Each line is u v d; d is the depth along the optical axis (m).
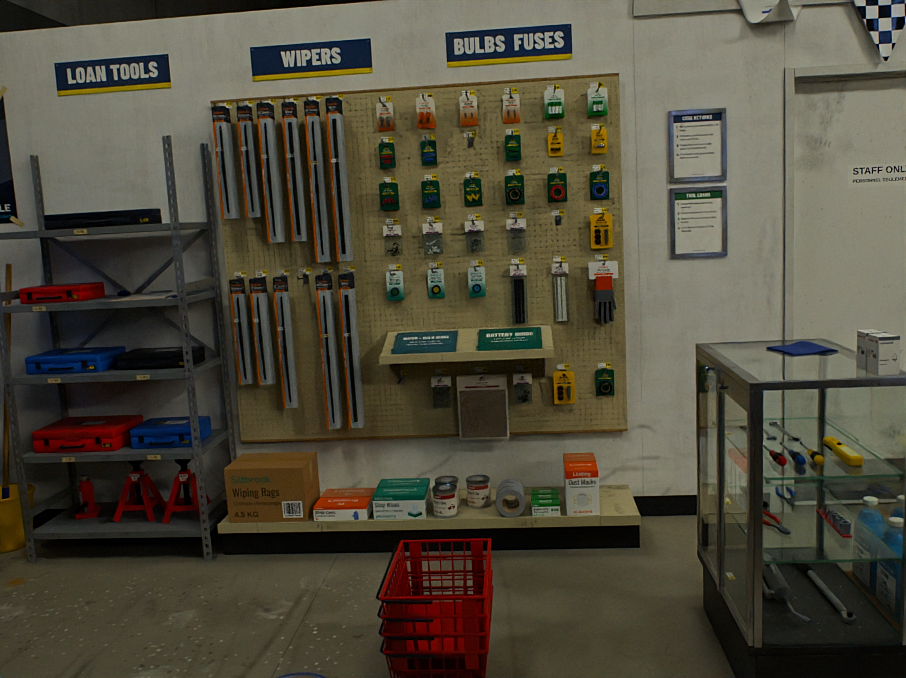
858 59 3.597
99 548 3.928
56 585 3.528
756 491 2.248
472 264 3.842
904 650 2.280
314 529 3.672
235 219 3.902
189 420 3.875
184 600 3.324
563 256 3.803
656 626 2.918
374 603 3.214
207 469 4.128
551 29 3.681
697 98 3.677
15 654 2.948
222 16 3.794
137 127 3.902
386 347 3.765
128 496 4.185
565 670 2.668
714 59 3.647
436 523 3.621
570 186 3.754
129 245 3.990
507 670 2.687
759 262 3.760
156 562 3.726
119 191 3.955
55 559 3.817
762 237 3.743
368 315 3.918
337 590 3.346
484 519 3.601
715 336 3.826
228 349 4.027
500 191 3.783
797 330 3.855
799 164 3.745
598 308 3.728
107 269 4.017
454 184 3.821
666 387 3.879
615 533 3.609
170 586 3.463
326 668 2.757
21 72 3.908
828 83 3.684
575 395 3.894
